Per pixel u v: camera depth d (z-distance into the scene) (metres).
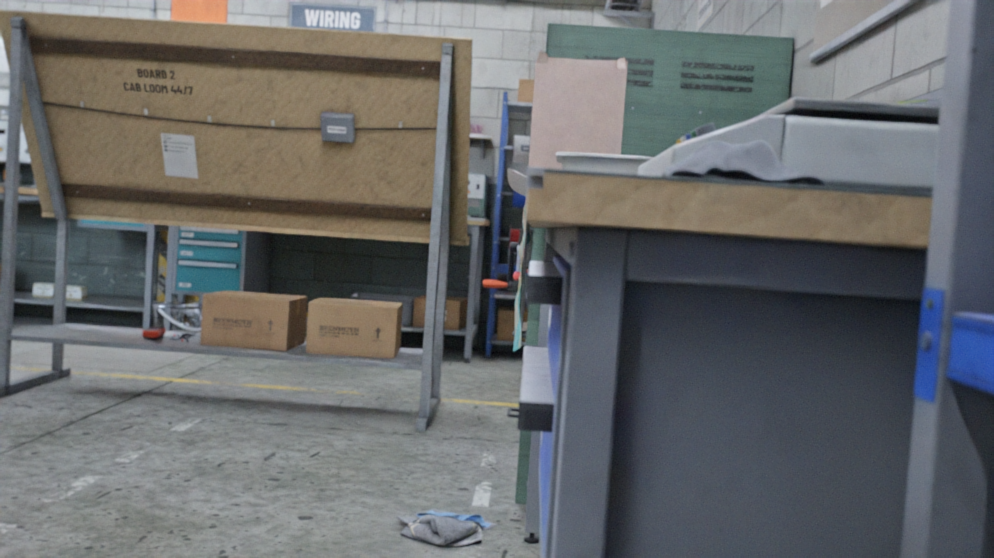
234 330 4.272
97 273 6.969
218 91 4.274
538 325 2.852
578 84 2.155
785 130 0.921
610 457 0.780
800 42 2.731
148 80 4.269
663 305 0.814
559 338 0.846
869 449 0.813
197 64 4.214
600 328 0.775
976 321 0.609
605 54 2.808
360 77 4.195
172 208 4.607
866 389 0.810
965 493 0.650
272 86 4.244
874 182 0.919
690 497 0.820
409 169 4.414
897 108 0.924
